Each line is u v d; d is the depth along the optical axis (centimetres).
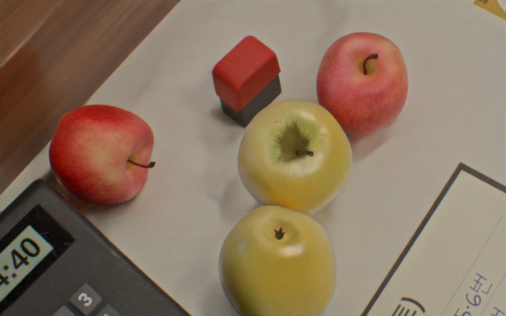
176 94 82.0
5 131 74.1
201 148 79.5
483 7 85.6
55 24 73.0
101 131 72.8
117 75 82.9
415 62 83.1
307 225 68.5
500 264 73.5
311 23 85.2
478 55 83.4
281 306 67.3
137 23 82.3
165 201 77.3
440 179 77.9
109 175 72.5
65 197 77.6
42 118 77.4
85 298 67.6
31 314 66.9
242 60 76.2
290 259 66.7
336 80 75.4
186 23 85.4
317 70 82.9
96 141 72.5
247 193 77.6
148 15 83.2
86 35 77.0
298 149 71.2
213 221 76.5
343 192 77.5
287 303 67.3
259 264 66.6
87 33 77.0
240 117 78.9
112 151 72.5
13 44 70.9
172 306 69.0
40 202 69.6
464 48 83.7
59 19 73.1
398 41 84.1
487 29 84.6
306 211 72.5
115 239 75.8
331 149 71.8
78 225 69.6
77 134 72.9
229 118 80.8
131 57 83.8
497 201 76.1
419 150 79.2
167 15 85.8
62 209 69.7
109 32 79.5
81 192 73.0
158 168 78.7
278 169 70.6
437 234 74.7
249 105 78.5
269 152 71.2
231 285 68.0
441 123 80.3
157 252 75.3
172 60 83.6
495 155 78.8
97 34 78.2
